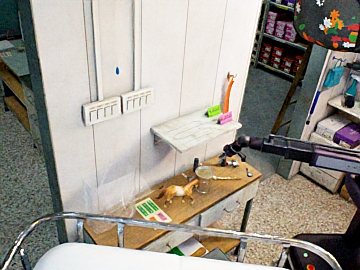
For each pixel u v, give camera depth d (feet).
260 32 17.404
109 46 4.548
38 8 3.763
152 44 4.984
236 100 7.017
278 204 9.898
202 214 6.184
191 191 5.986
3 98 12.763
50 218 3.926
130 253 3.763
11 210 9.052
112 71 4.759
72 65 4.337
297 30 3.971
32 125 10.496
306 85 9.287
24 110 12.144
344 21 3.383
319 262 7.257
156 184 6.607
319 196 10.295
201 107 6.390
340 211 9.827
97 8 4.154
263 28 17.197
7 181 9.944
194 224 6.134
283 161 10.696
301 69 10.158
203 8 5.292
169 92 5.664
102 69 4.642
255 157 11.699
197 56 5.693
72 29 4.121
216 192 6.476
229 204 6.664
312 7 3.556
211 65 6.022
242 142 6.185
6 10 14.122
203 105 6.401
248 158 11.625
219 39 5.844
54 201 5.561
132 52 4.825
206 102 6.417
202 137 5.614
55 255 3.663
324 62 8.701
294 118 9.902
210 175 6.310
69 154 4.951
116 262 3.614
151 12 4.722
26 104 10.462
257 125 13.450
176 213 5.971
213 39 5.750
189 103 6.118
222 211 6.611
